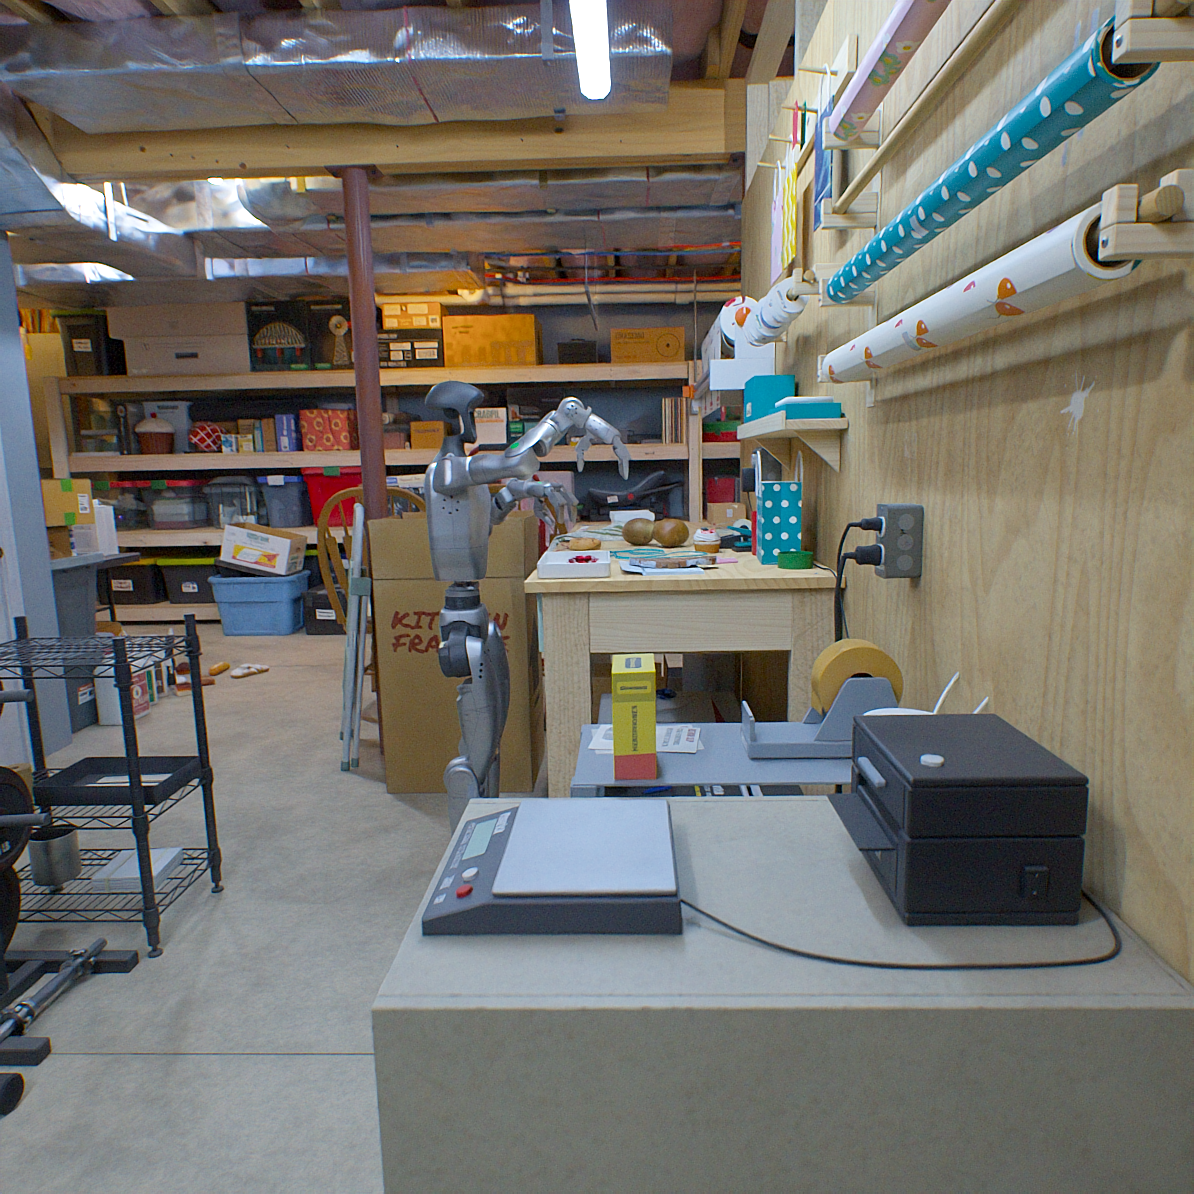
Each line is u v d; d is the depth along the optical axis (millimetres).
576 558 1713
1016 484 853
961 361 989
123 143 2893
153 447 5931
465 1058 583
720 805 908
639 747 953
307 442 5918
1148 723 640
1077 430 735
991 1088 575
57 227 2981
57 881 2025
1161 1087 572
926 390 1107
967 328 794
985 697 937
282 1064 1565
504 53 2327
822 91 1588
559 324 6281
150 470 6545
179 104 2586
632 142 2846
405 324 5749
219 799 2840
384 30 2328
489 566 2720
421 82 2458
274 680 4440
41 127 2892
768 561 1720
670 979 604
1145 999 571
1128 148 654
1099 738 708
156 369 5829
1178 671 604
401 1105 591
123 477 6559
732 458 6403
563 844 741
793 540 1709
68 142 2897
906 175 1173
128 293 4832
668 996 585
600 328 6277
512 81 2466
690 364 5664
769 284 2323
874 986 591
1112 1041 567
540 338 6050
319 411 5868
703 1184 594
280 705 3964
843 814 749
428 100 2570
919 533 1127
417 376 5765
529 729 2806
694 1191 595
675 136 2839
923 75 1100
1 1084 1446
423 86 2481
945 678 1056
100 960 1856
